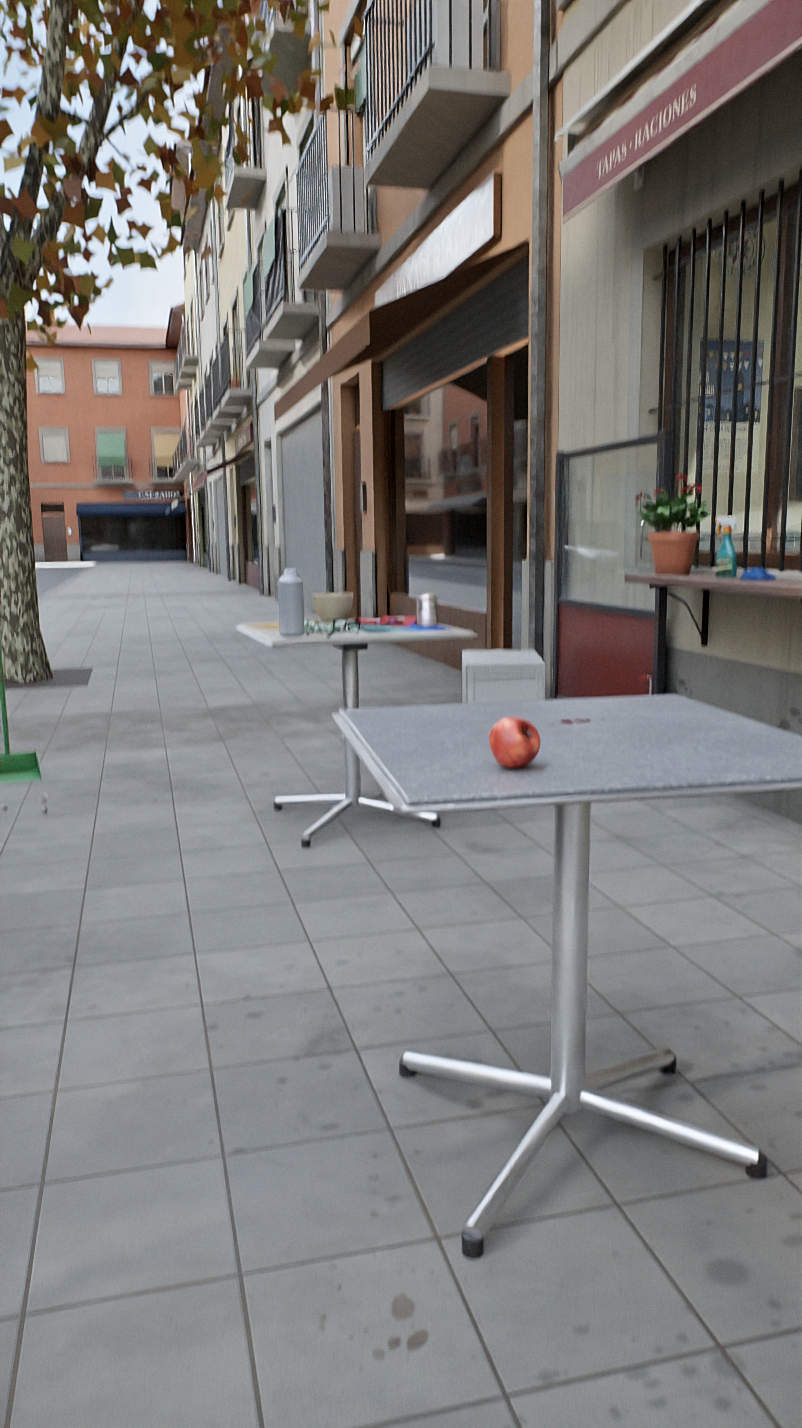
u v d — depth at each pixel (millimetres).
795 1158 1735
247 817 3899
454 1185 1677
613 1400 1257
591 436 5187
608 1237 1548
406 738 1668
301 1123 1860
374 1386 1283
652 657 4543
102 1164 1747
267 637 3381
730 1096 1928
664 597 4427
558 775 1398
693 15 3712
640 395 4667
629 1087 1964
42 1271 1494
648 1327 1371
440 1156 1755
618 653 4866
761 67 3191
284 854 3438
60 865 3357
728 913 2849
